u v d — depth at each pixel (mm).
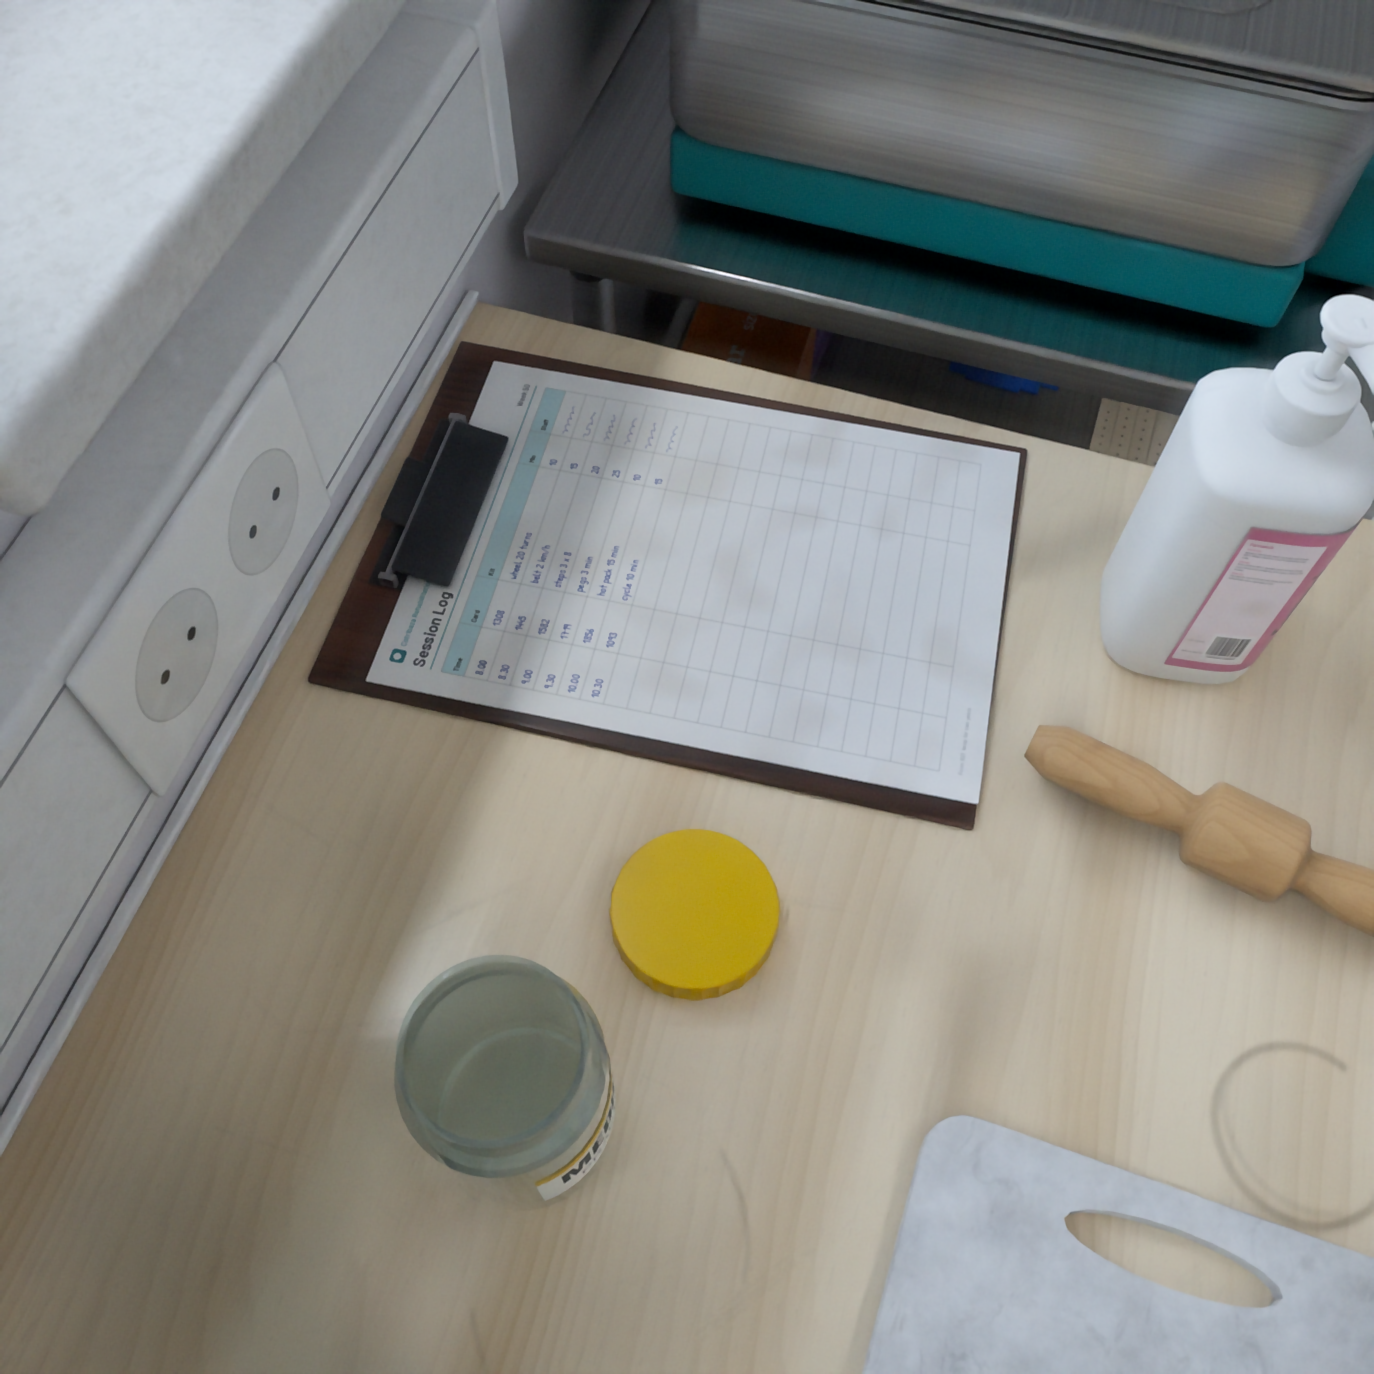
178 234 393
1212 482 512
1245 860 546
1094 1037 540
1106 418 1181
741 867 559
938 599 643
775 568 651
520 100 749
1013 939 561
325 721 609
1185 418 540
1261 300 690
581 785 595
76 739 426
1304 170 617
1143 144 631
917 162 679
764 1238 499
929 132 662
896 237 729
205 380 463
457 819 585
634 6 899
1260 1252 491
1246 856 546
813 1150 516
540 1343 480
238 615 498
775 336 1005
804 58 648
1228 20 589
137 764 458
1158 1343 475
